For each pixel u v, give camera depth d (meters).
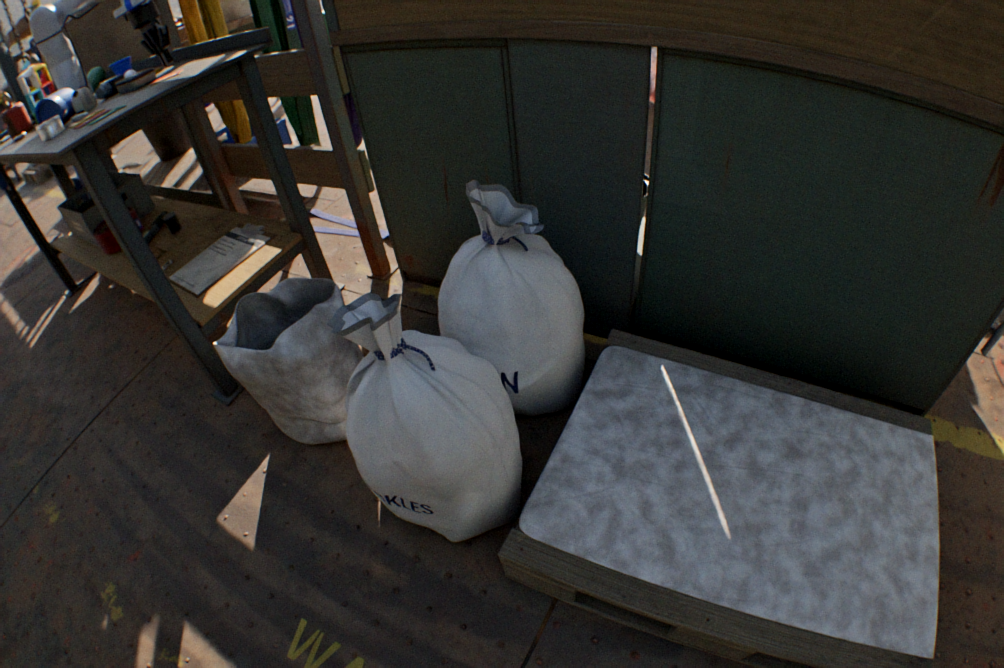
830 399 0.942
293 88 1.253
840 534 0.728
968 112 0.538
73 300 1.775
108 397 1.316
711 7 0.657
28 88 0.973
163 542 0.958
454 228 1.307
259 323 1.112
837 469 0.820
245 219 1.501
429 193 1.258
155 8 0.841
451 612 0.846
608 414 0.978
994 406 0.990
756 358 1.131
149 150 3.264
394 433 0.722
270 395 0.994
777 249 0.916
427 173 1.212
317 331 0.974
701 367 1.046
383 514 1.006
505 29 0.840
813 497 0.789
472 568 0.909
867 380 1.002
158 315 1.601
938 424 0.991
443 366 0.739
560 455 0.922
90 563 0.904
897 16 0.515
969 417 0.985
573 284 0.971
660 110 0.842
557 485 0.876
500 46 0.888
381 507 1.018
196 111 1.452
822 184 0.780
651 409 0.975
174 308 1.046
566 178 1.035
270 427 1.196
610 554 0.772
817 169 0.767
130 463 1.126
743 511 0.794
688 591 0.708
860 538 0.714
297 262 1.734
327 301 1.038
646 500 0.835
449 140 1.110
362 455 0.770
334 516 1.007
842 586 0.661
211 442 1.169
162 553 0.937
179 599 0.858
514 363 0.981
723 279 1.030
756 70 0.706
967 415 0.990
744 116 0.772
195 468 1.111
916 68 0.550
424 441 0.708
